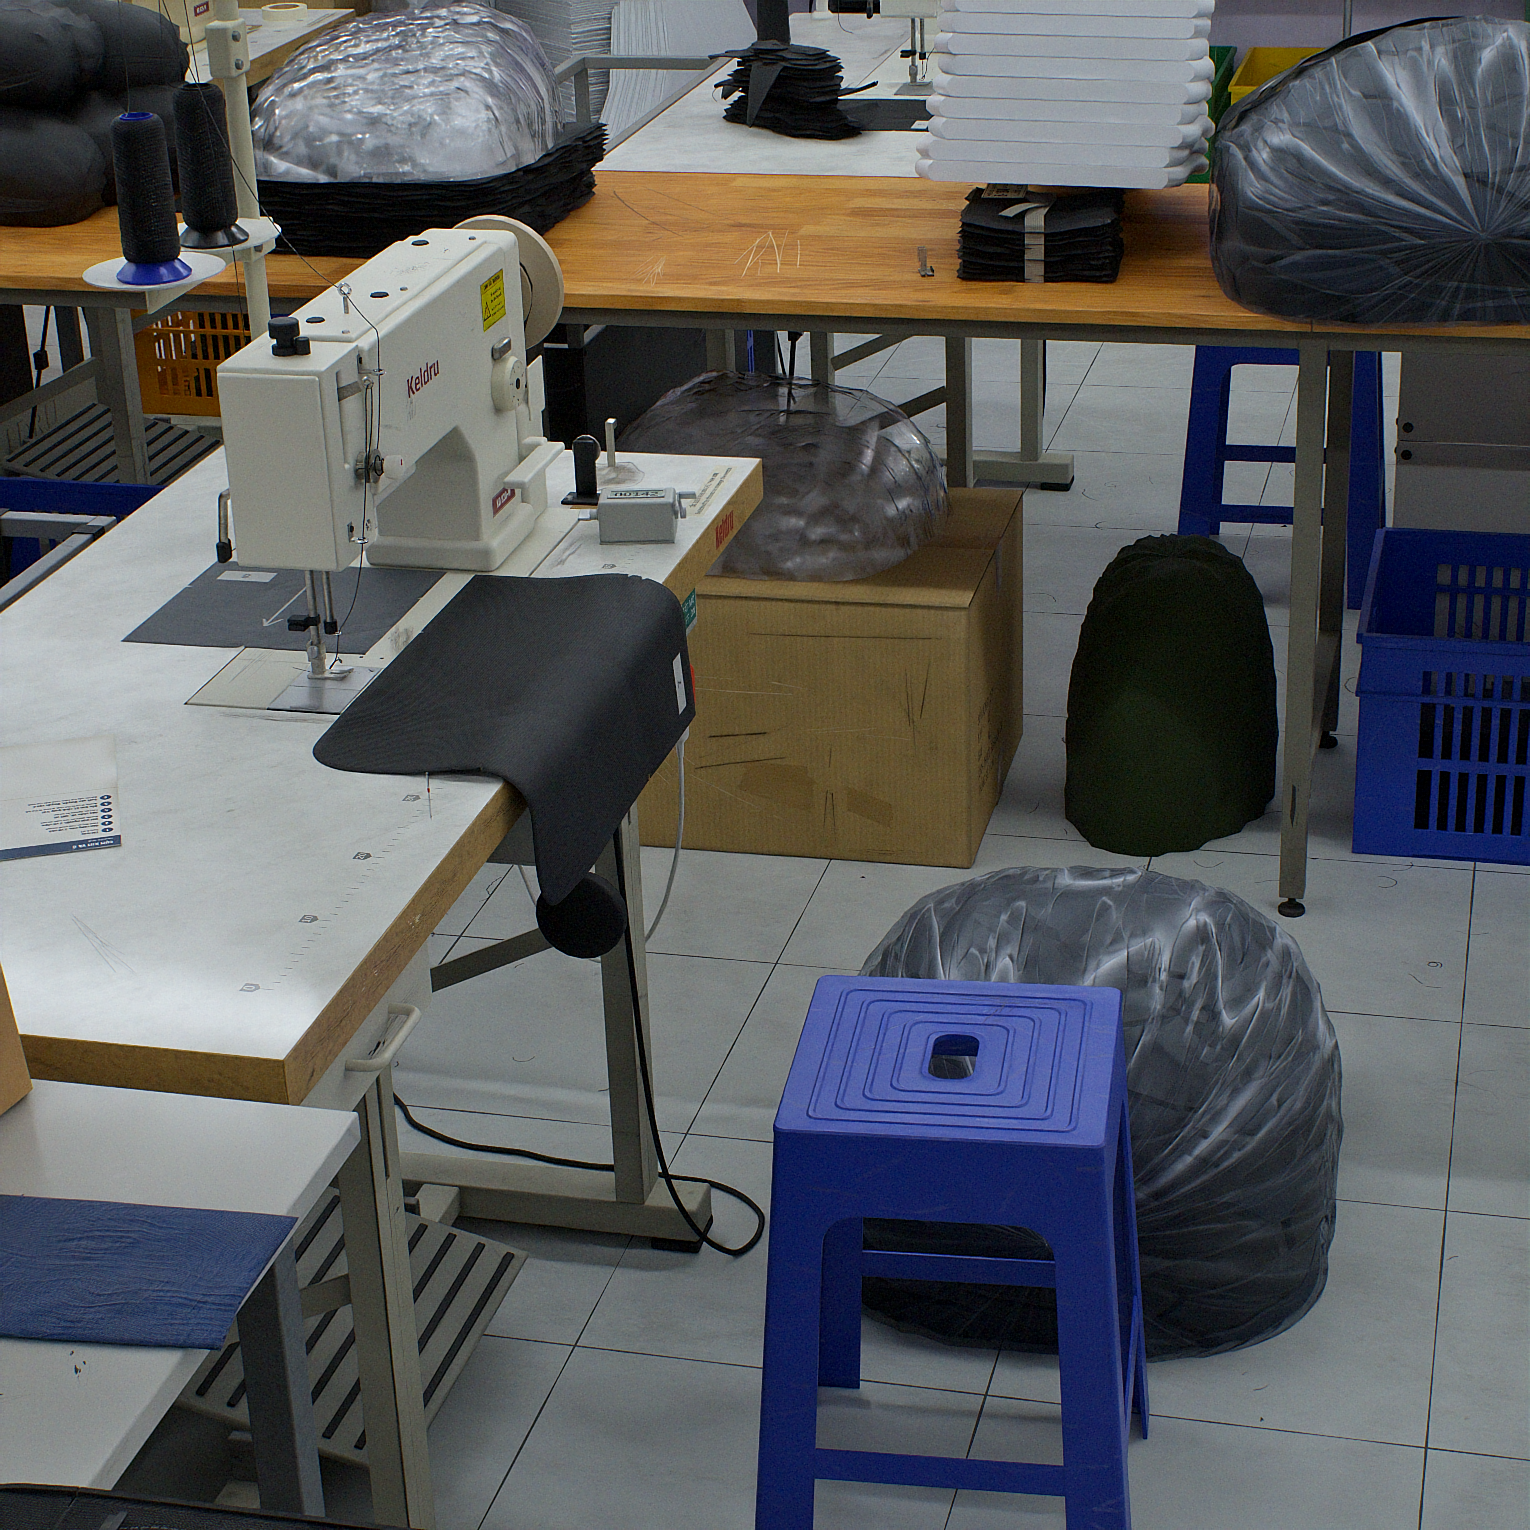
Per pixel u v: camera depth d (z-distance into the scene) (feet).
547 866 7.456
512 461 8.845
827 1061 8.055
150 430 17.498
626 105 23.319
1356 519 14.849
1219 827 12.624
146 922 6.681
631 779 8.093
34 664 8.145
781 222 12.431
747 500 9.419
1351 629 14.770
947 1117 7.771
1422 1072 10.802
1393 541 13.172
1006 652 12.945
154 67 13.082
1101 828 12.550
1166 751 12.351
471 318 8.419
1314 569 11.350
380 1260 7.524
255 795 7.294
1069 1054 8.049
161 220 8.748
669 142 13.929
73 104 13.029
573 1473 8.842
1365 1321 9.404
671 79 23.294
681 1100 10.808
